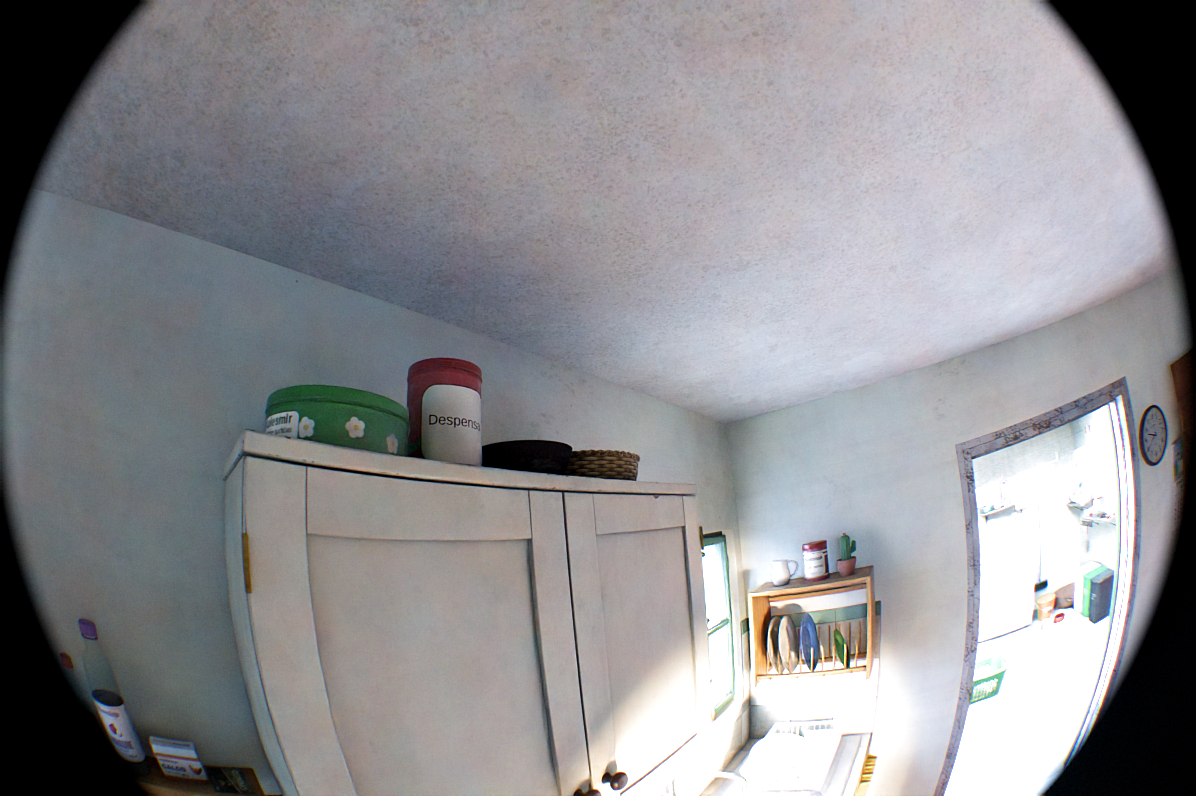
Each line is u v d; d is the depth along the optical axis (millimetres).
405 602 366
